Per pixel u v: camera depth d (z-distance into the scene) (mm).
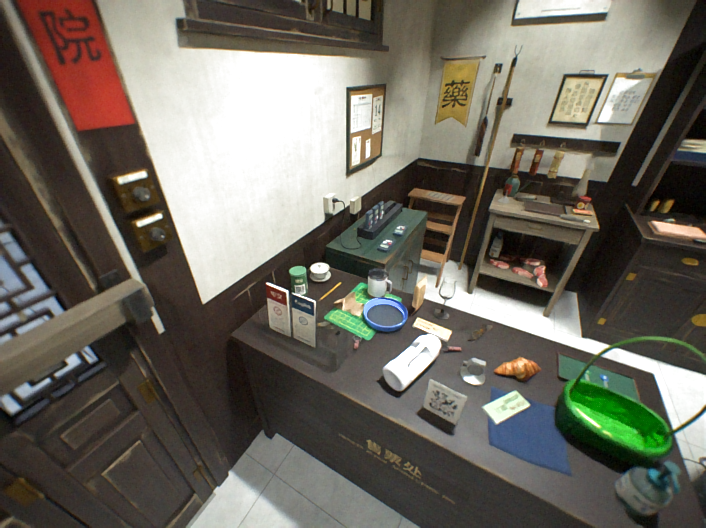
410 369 967
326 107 1331
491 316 2366
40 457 717
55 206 620
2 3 493
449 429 848
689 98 1712
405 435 919
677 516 690
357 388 965
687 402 1756
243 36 859
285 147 1173
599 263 2287
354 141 1607
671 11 1655
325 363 1047
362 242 1633
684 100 1764
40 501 744
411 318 1236
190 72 783
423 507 1098
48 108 564
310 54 1151
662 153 1829
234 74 895
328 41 1176
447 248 2599
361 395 945
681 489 734
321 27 1172
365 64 1513
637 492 669
